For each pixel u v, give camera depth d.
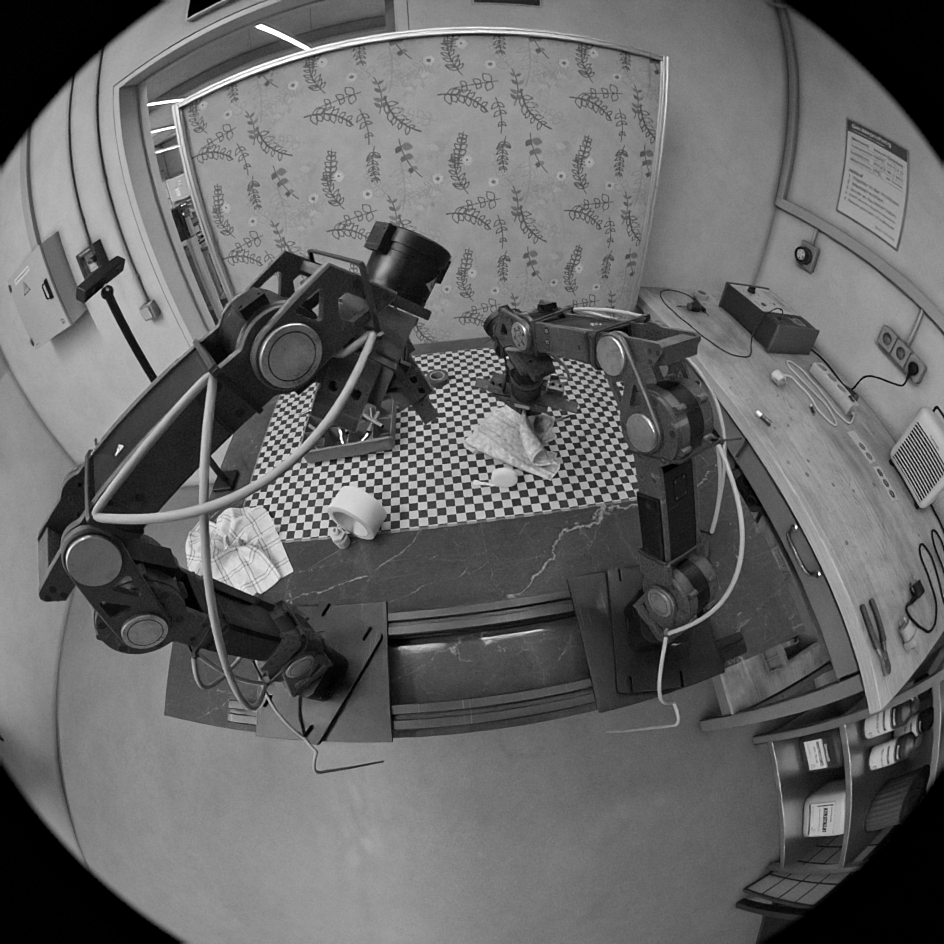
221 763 0.967
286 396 1.033
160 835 0.637
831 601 0.554
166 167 7.905
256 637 0.310
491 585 0.653
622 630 0.532
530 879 0.739
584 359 0.405
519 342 0.515
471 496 0.779
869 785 0.339
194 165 0.599
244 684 0.528
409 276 0.253
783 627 0.539
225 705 0.498
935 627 0.339
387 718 0.470
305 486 0.812
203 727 1.053
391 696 0.530
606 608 0.567
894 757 0.293
